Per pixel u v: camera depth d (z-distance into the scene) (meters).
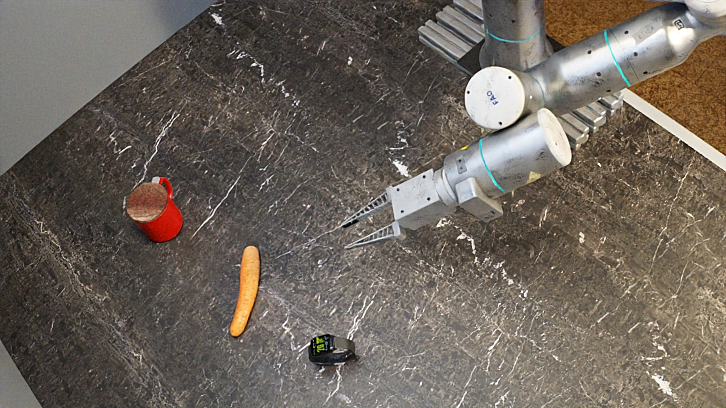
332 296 1.597
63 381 1.597
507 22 1.589
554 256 1.557
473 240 1.606
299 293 1.613
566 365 1.441
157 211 1.650
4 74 1.768
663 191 1.585
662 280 1.489
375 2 1.988
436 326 1.526
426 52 1.876
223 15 2.062
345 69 1.892
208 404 1.521
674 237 1.530
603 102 1.684
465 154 1.361
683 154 1.620
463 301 1.543
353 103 1.835
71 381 1.594
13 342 1.666
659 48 1.293
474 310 1.529
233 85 1.928
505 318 1.510
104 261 1.734
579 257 1.546
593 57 1.341
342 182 1.731
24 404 1.468
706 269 1.483
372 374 1.499
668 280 1.487
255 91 1.906
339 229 1.673
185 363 1.574
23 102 1.851
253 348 1.567
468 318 1.523
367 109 1.819
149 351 1.601
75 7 1.804
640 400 1.380
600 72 1.340
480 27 1.781
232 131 1.856
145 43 2.013
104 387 1.575
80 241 1.773
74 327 1.660
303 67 1.918
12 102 1.828
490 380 1.453
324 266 1.634
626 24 1.328
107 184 1.843
